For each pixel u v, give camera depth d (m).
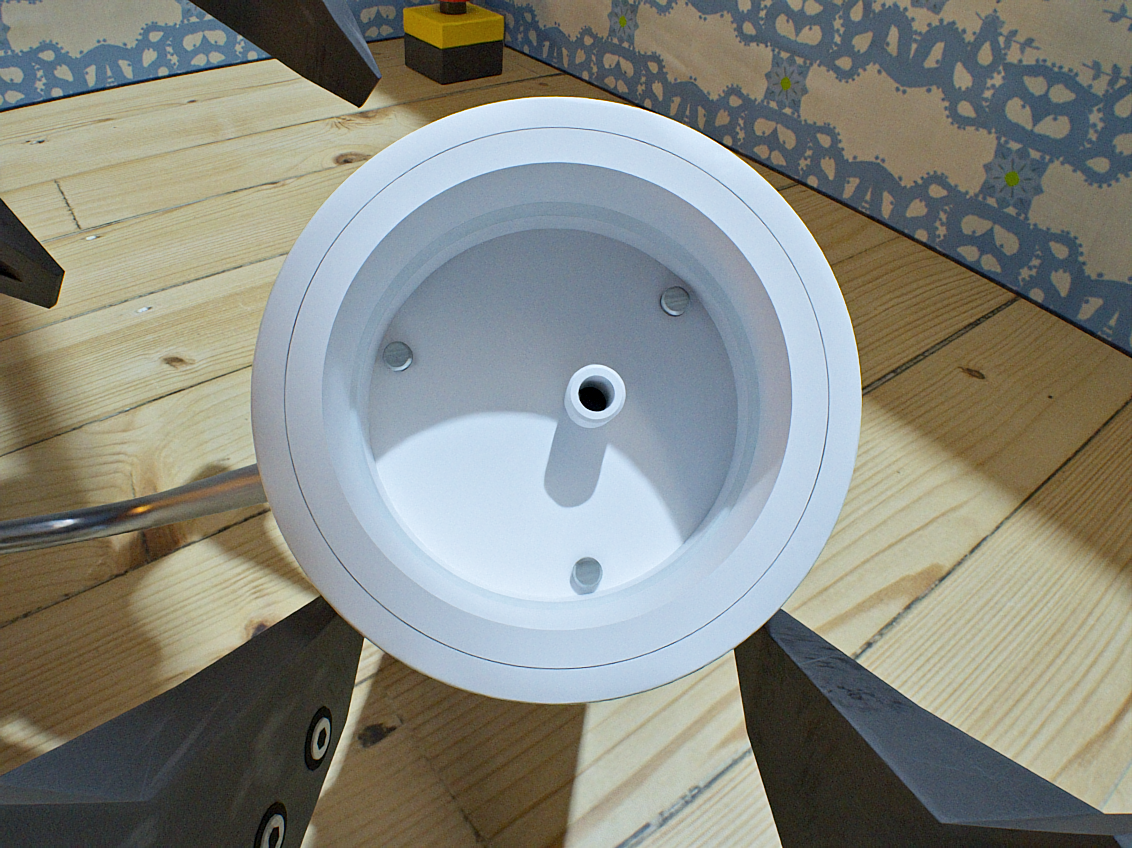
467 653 0.091
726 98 0.610
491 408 0.119
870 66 0.504
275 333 0.093
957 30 0.449
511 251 0.121
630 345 0.120
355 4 0.764
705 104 0.629
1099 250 0.430
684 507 0.118
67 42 0.627
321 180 0.541
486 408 0.119
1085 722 0.257
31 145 0.572
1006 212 0.467
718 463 0.119
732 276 0.103
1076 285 0.448
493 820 0.226
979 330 0.446
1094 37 0.390
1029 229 0.459
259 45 0.181
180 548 0.294
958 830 0.064
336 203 0.095
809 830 0.092
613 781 0.237
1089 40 0.393
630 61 0.677
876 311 0.454
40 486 0.313
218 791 0.079
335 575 0.091
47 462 0.323
